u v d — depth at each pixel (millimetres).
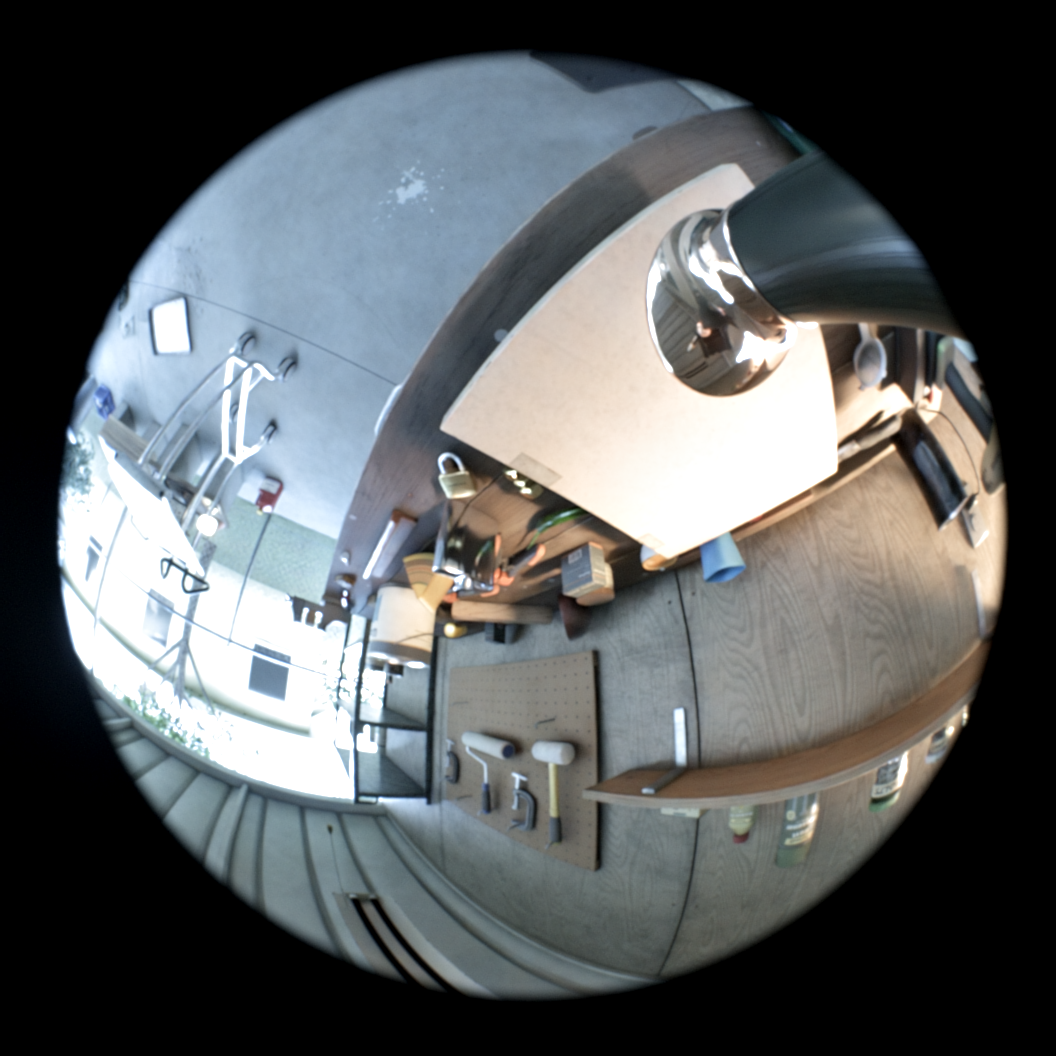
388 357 997
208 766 535
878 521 269
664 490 292
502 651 1001
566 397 203
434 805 924
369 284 713
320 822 845
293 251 480
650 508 319
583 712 626
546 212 125
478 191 479
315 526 2081
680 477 274
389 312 830
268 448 1311
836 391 203
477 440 238
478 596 751
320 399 1111
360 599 833
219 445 1187
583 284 132
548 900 346
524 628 958
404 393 259
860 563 289
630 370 181
